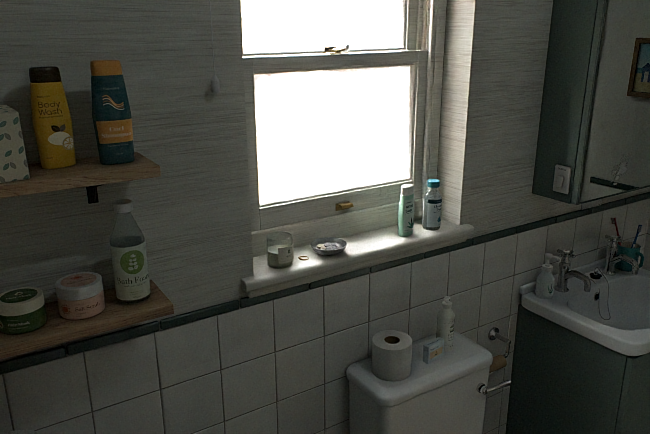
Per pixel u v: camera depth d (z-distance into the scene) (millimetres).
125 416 1390
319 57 1566
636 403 1865
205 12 1250
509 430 2245
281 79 1552
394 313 1782
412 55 1728
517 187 1941
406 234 1743
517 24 1745
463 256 1877
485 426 2186
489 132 1803
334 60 1593
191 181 1332
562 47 1796
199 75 1278
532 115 1887
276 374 1599
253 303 1493
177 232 1346
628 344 1762
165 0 1201
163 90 1246
